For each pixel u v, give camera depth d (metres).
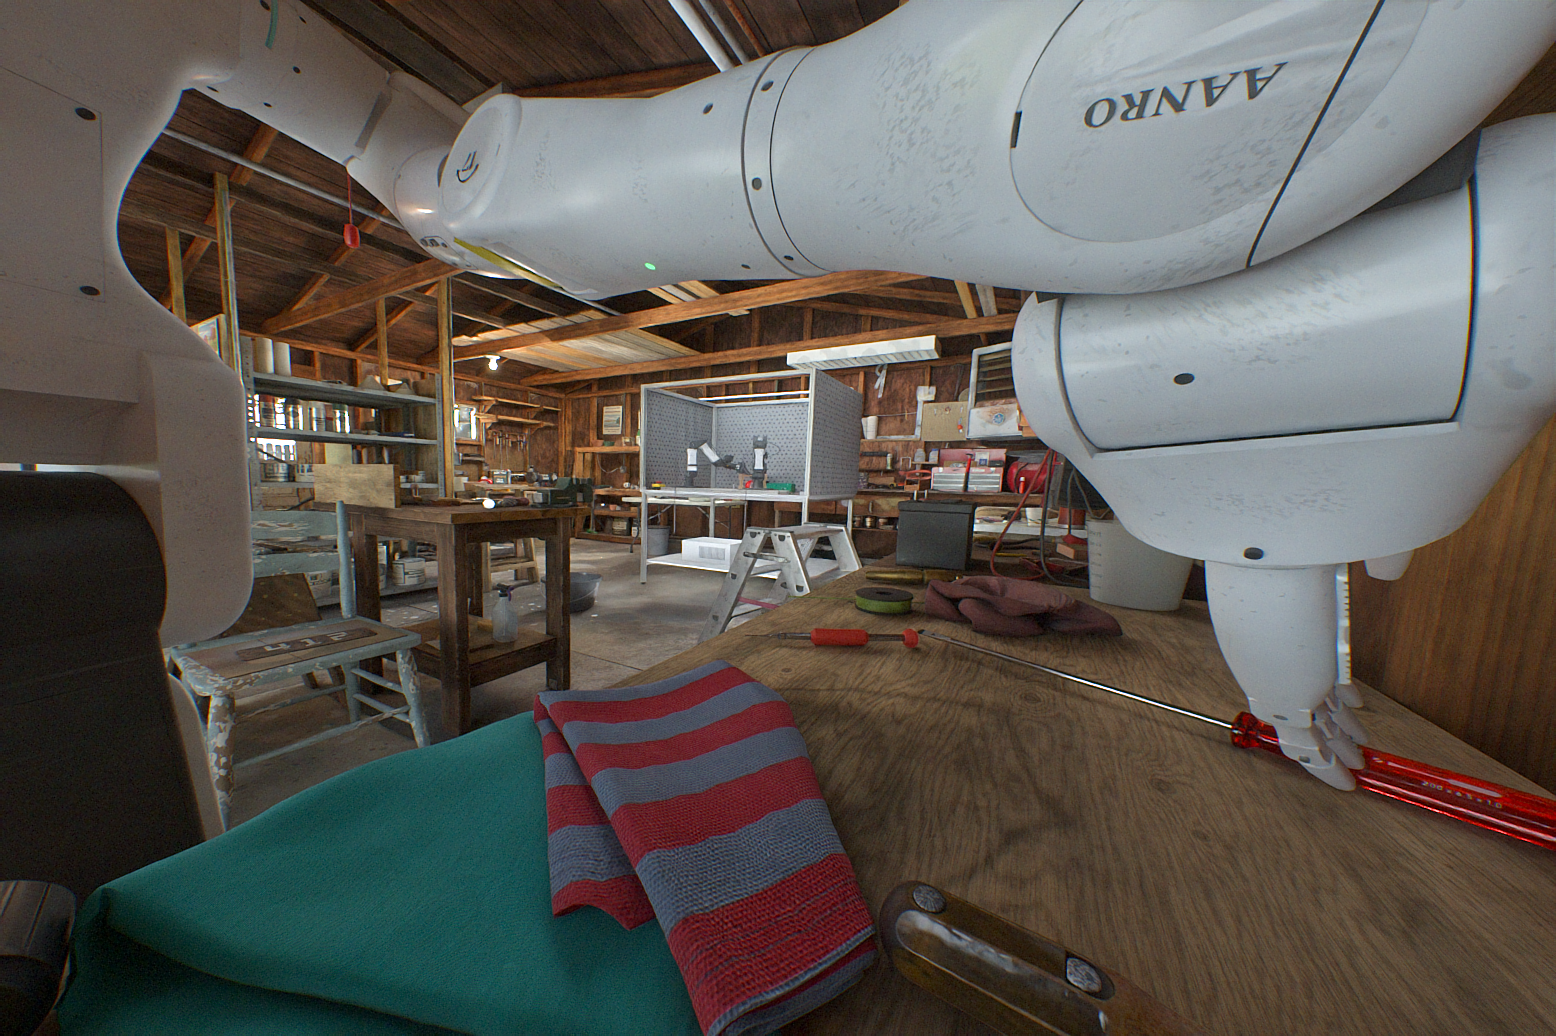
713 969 0.117
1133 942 0.149
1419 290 0.094
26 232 0.239
